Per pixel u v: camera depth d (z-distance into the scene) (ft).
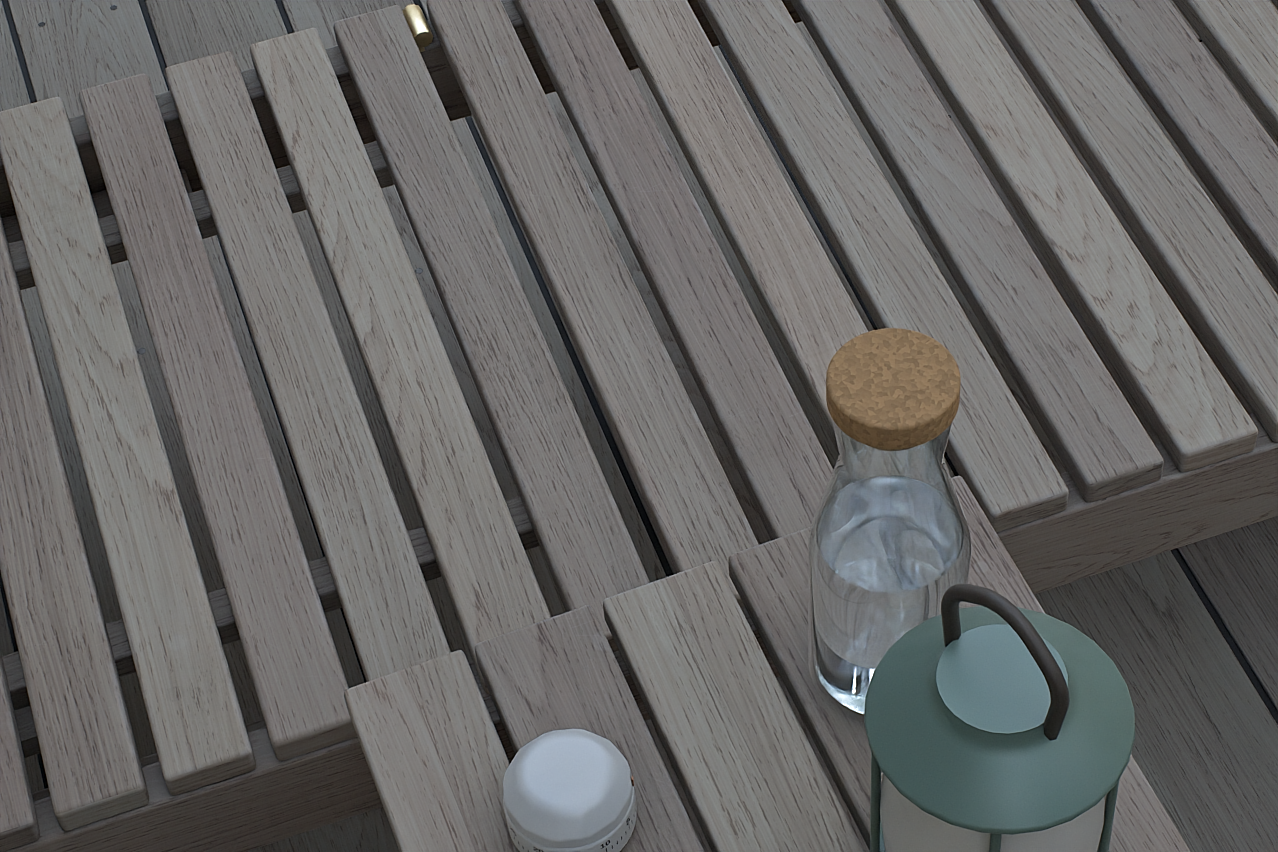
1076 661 3.742
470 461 5.403
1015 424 5.369
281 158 6.476
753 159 5.929
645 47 6.200
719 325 5.605
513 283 5.724
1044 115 5.954
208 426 5.515
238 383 5.589
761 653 4.529
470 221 5.858
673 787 4.366
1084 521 5.349
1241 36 6.077
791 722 4.431
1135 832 4.248
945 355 3.911
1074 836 3.775
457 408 5.500
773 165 5.912
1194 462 5.321
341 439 5.466
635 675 4.528
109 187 6.012
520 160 5.980
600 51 6.202
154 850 5.110
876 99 6.028
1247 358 5.441
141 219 5.935
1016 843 3.724
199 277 5.803
